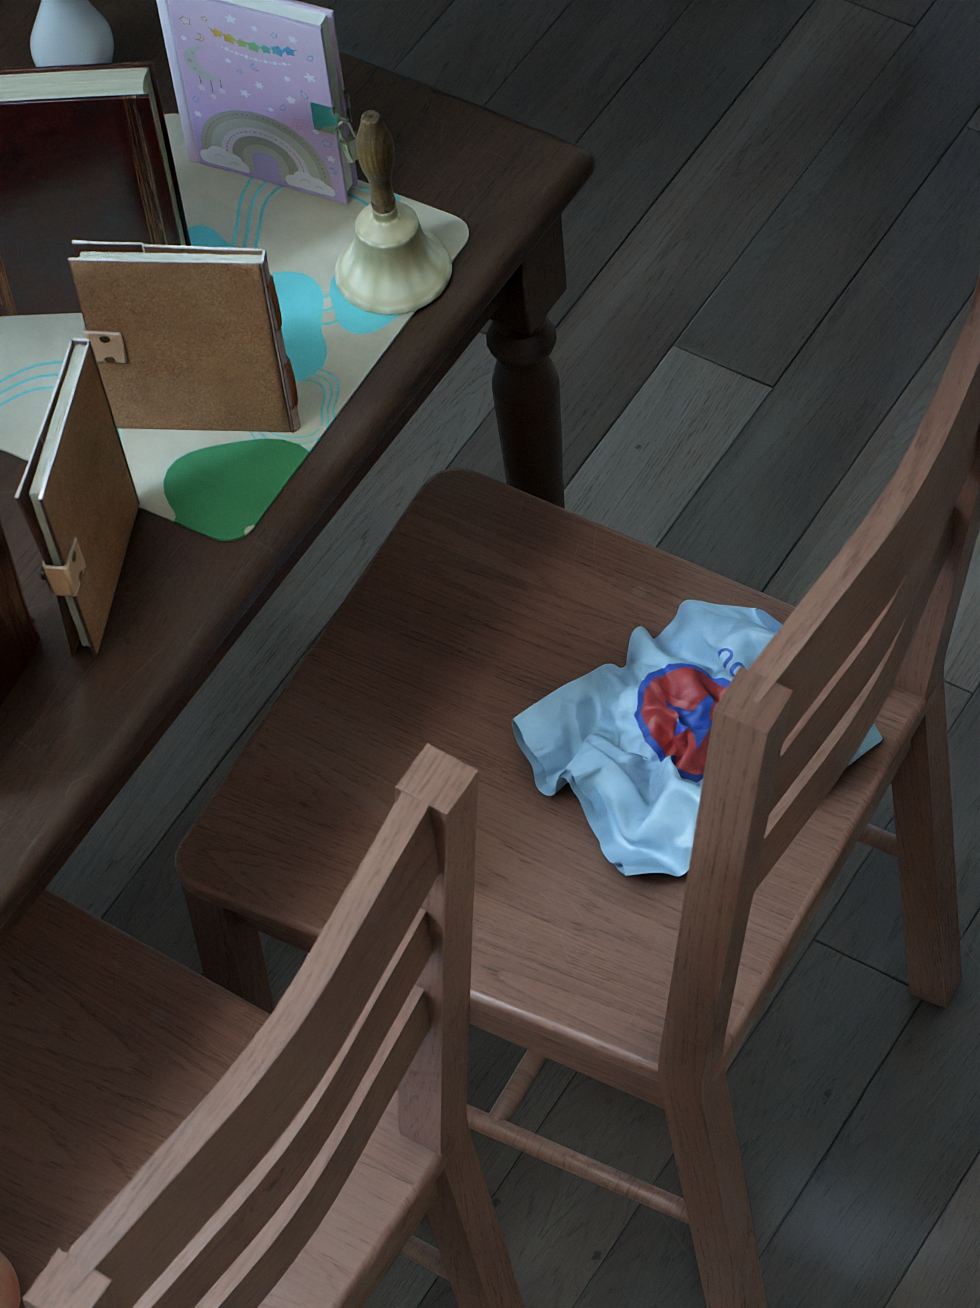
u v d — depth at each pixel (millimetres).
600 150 3442
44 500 2108
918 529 2091
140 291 2214
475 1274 2572
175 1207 1880
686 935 2234
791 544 3197
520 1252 2871
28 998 2481
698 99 3470
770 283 3348
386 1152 2410
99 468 2213
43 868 2203
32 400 2364
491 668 2597
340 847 2529
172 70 2378
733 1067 2943
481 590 2632
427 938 2105
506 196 2435
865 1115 2916
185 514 2310
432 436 3277
